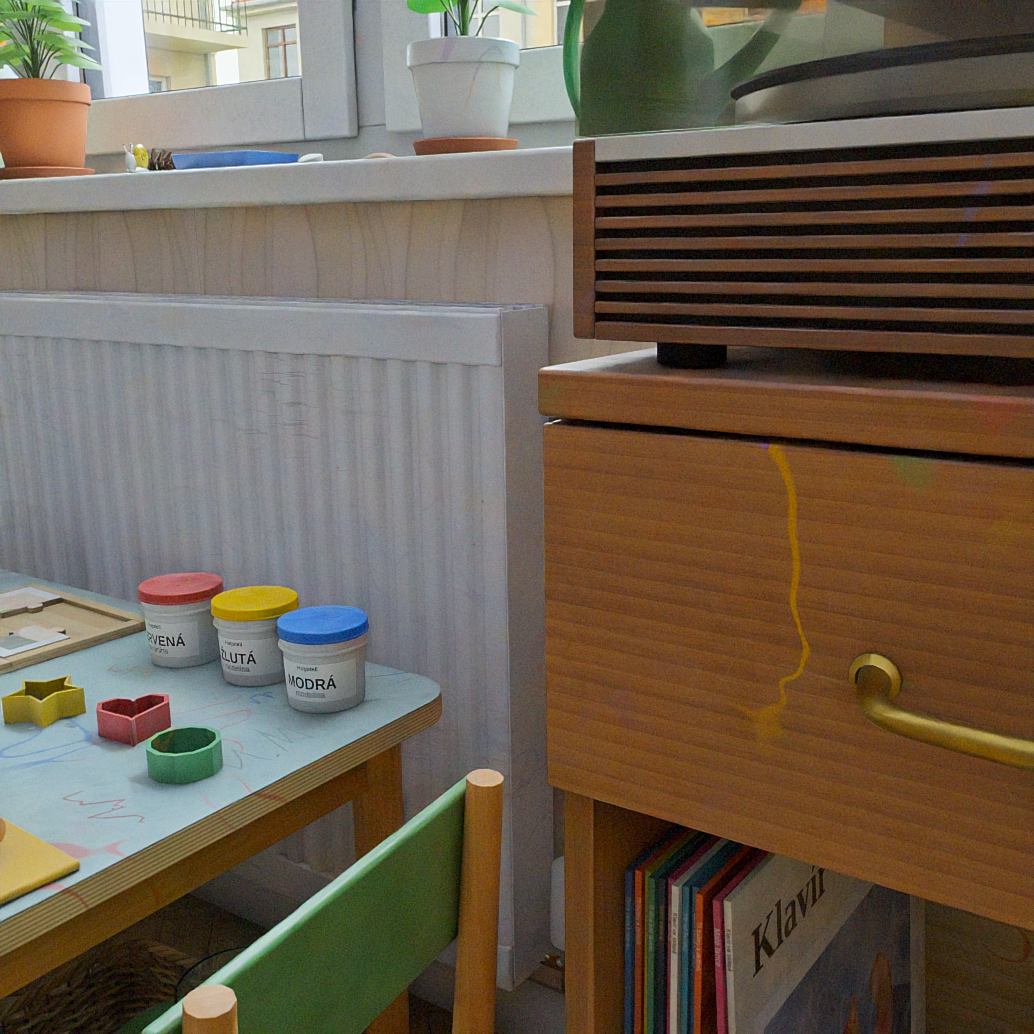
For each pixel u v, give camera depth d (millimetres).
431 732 1085
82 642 1039
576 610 549
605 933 617
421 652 1079
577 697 559
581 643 551
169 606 975
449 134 1079
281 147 1453
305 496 1124
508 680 1023
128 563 1298
